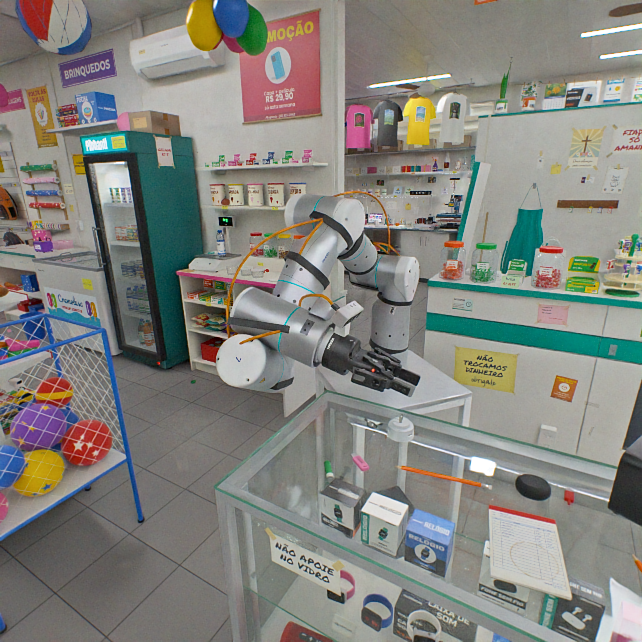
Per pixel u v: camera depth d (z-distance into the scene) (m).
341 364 0.726
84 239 4.762
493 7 3.321
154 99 3.610
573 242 3.595
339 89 2.780
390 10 3.346
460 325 2.098
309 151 2.966
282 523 0.726
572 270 1.974
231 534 0.833
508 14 3.465
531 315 1.913
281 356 0.861
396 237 7.371
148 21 3.400
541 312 1.887
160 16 3.325
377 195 7.088
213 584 1.681
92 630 1.513
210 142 3.433
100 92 3.711
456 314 2.092
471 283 2.014
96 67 3.856
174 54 3.121
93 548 1.858
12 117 4.796
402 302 1.260
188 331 3.520
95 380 3.477
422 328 4.589
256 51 2.319
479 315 2.035
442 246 6.319
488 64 4.937
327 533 0.696
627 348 1.757
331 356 0.730
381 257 1.274
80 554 1.828
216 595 1.635
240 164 3.120
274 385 0.850
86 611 1.582
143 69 3.352
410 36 3.949
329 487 1.035
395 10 3.348
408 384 0.693
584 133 3.341
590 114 3.288
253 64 3.013
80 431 1.749
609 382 1.829
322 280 0.891
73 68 4.021
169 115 3.257
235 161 3.238
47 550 1.851
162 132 3.218
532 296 1.870
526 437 2.090
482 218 3.913
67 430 1.780
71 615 1.568
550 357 1.924
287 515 0.735
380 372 0.707
